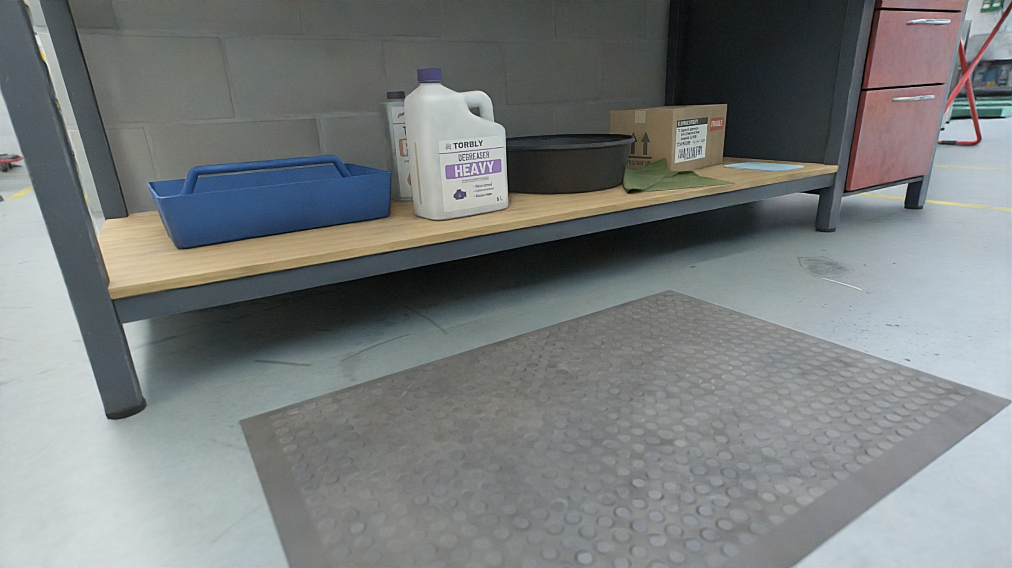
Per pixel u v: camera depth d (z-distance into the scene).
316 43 1.494
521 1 1.761
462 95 1.142
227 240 1.018
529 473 0.653
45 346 1.110
